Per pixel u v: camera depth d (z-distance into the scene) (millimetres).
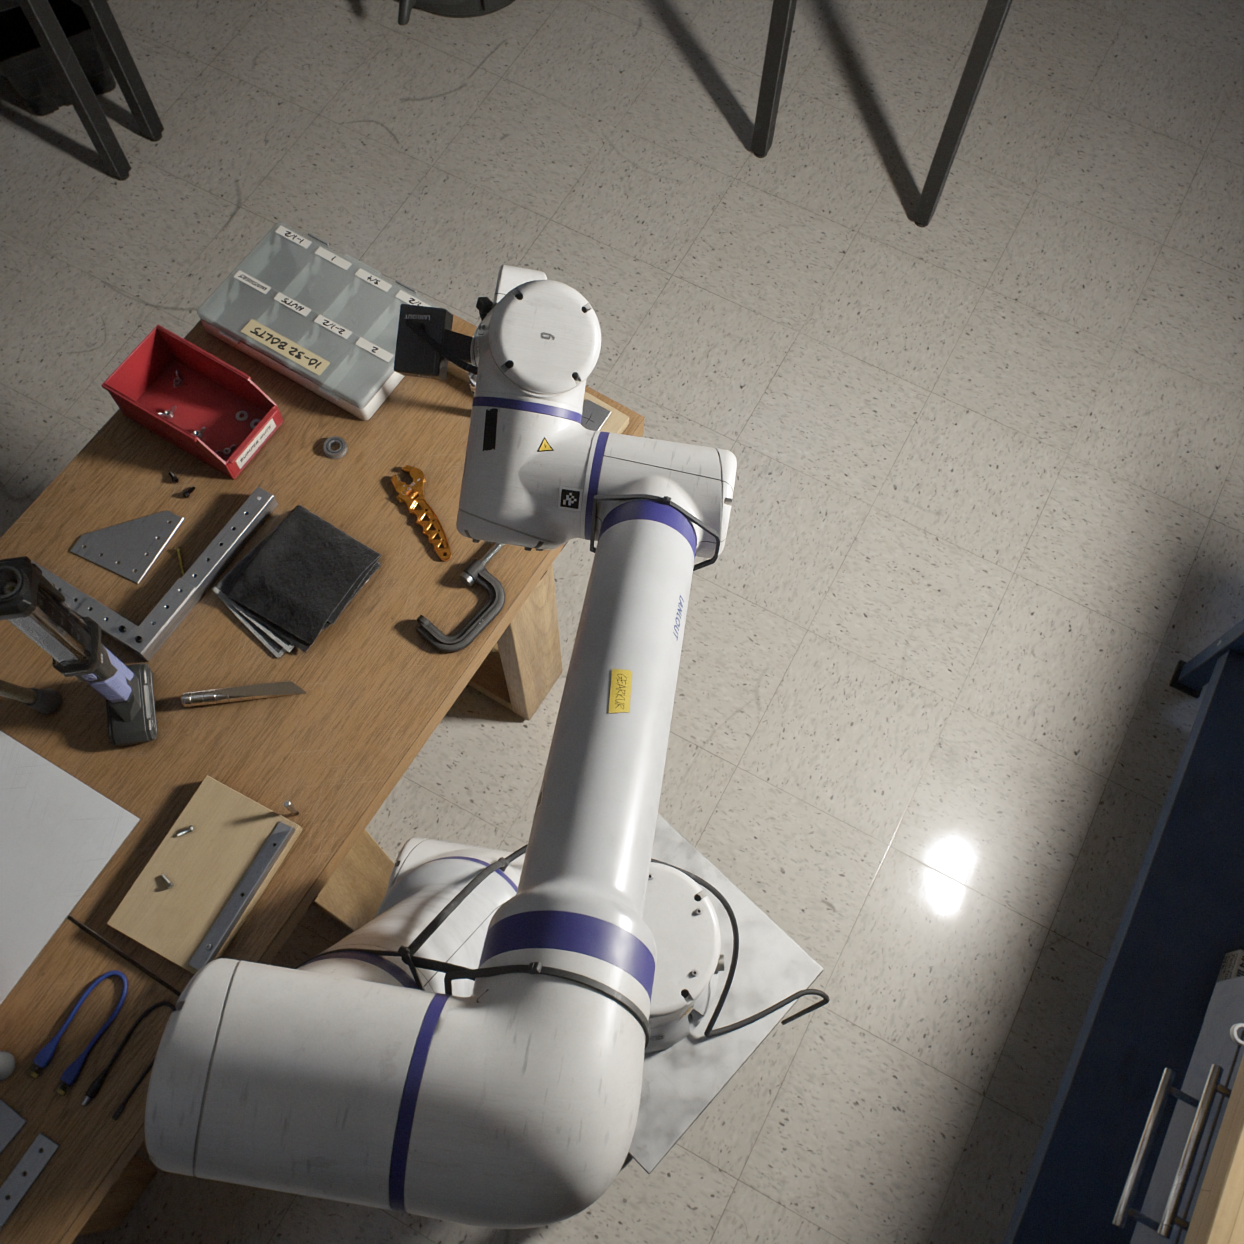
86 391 2462
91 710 1445
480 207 2667
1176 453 2472
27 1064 1293
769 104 2588
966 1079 2002
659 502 1033
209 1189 1912
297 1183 666
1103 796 2192
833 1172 1944
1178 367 2553
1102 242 2674
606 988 714
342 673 1470
